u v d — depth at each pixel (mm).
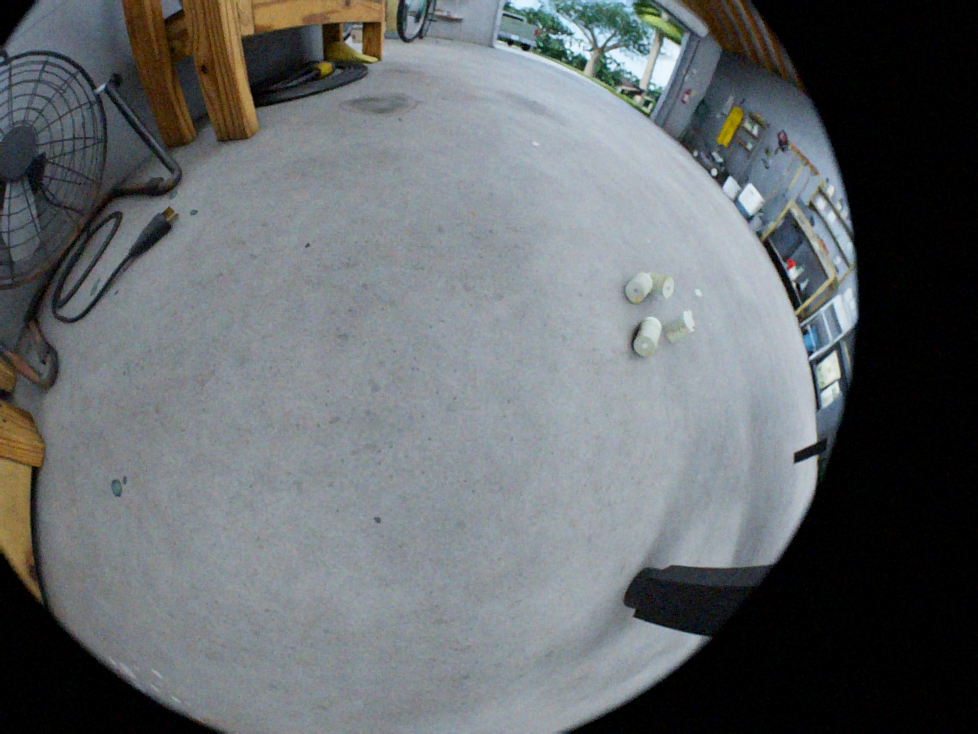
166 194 298
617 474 138
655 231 326
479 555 116
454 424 167
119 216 268
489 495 140
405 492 142
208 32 195
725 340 208
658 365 190
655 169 569
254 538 113
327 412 168
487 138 407
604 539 107
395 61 861
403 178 311
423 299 219
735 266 354
